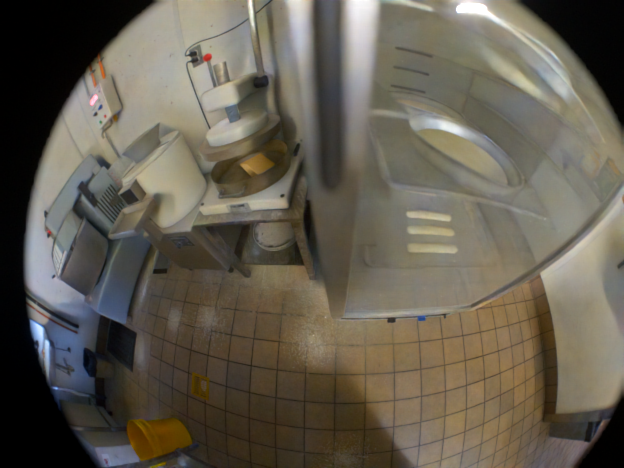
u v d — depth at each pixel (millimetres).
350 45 58
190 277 1106
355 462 597
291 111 694
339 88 54
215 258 914
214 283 1089
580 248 505
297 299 1049
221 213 635
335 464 592
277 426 699
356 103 94
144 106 396
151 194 517
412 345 914
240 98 374
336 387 818
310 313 1010
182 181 626
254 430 672
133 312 928
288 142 797
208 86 482
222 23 210
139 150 390
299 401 777
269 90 521
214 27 212
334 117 66
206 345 890
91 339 526
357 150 127
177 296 1031
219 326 954
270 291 1070
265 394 785
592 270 387
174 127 610
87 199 388
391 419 721
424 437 644
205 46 285
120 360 685
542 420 445
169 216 659
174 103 484
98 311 527
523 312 941
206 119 580
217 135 419
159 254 1205
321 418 734
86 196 370
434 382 802
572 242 186
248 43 349
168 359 806
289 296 1057
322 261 287
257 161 702
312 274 1033
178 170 580
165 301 1005
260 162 697
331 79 50
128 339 797
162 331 894
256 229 1049
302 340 938
